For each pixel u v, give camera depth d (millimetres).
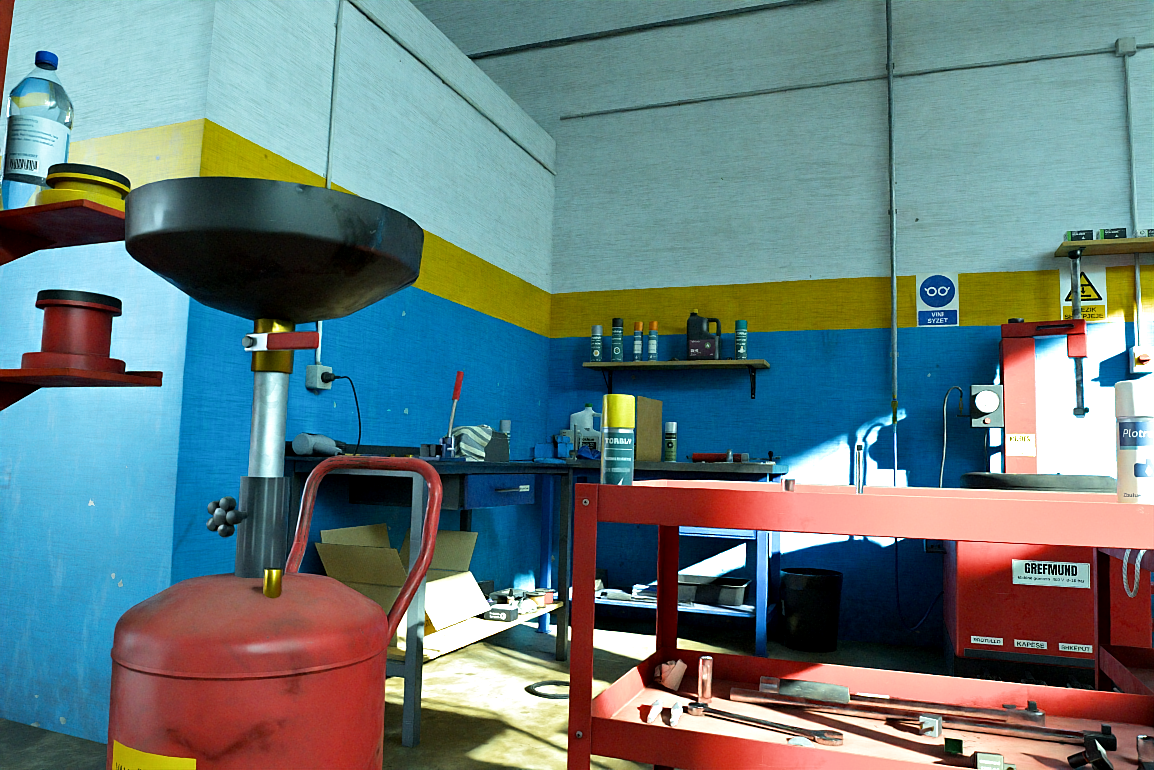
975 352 4029
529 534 4593
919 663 3647
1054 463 3855
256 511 1052
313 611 987
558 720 2726
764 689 1469
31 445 2573
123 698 930
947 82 4197
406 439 3443
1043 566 3001
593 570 1191
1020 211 4014
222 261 967
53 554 2490
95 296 1181
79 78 2662
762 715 1365
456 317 3844
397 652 2539
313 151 2894
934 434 4063
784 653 3795
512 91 5140
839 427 4232
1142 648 1941
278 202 936
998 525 1008
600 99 4911
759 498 1119
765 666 1561
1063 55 3986
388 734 2531
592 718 1174
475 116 4027
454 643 2690
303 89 2843
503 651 3689
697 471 3917
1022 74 4067
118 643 951
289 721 922
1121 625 2891
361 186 3158
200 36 2472
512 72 5153
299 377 2823
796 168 4442
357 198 985
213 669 900
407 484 2847
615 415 1238
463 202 3911
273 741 912
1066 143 3965
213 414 2460
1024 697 1397
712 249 4570
